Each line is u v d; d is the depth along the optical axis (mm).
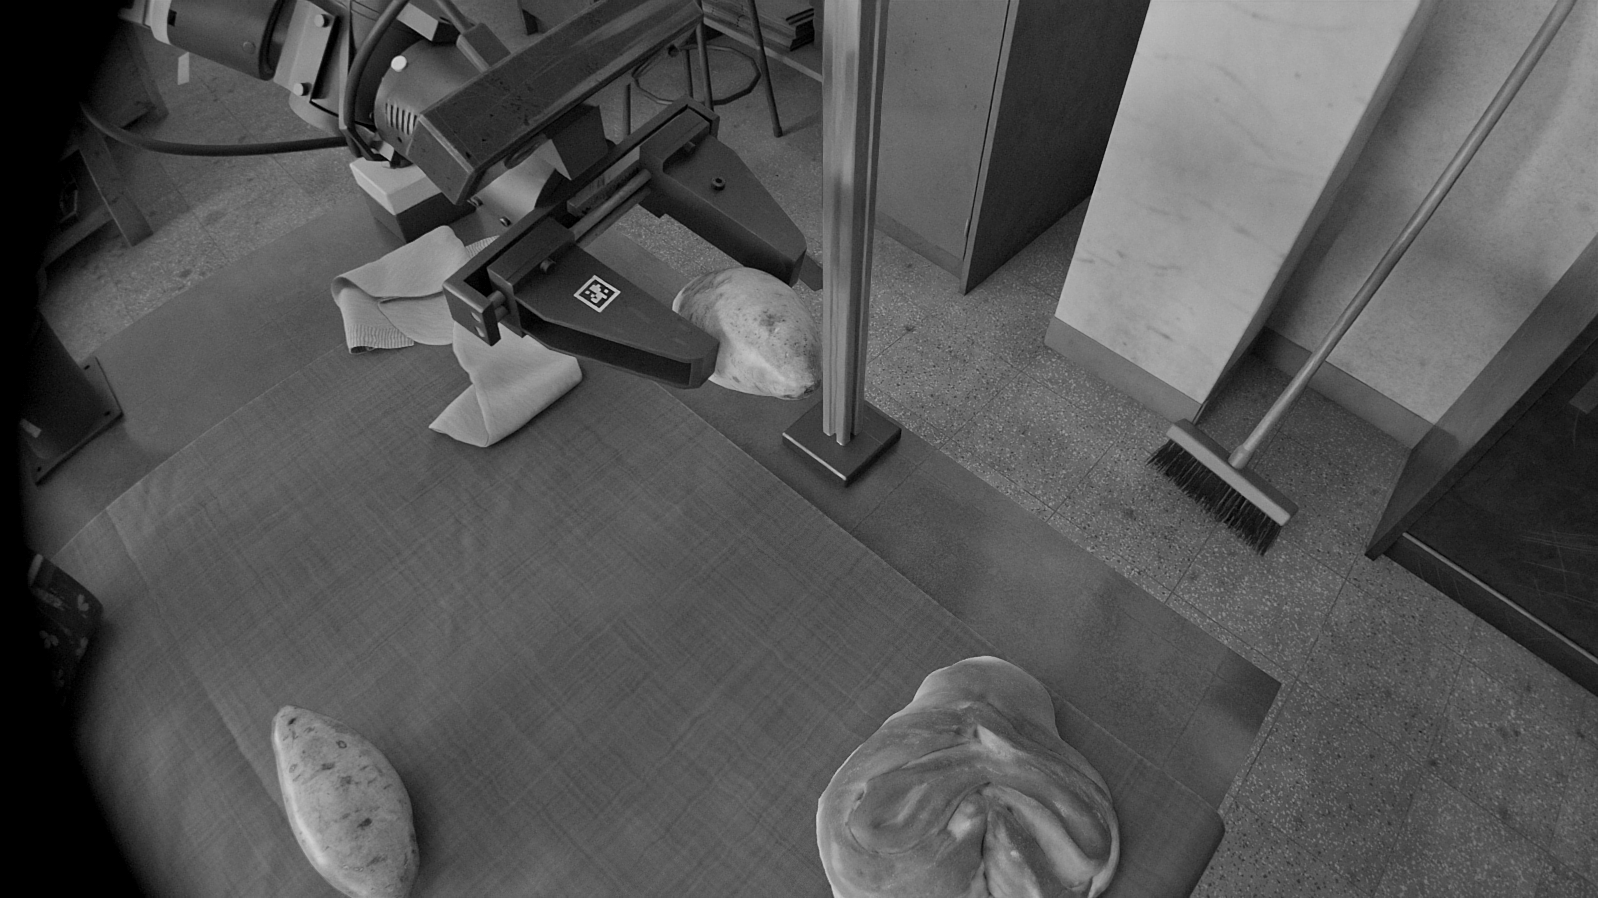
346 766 343
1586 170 1160
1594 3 1020
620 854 379
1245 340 1534
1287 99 1122
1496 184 1267
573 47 272
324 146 317
